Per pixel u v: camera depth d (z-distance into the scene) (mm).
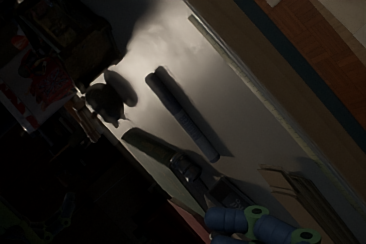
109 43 625
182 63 491
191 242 3456
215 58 420
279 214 613
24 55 678
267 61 390
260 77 387
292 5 1674
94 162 5947
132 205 6405
